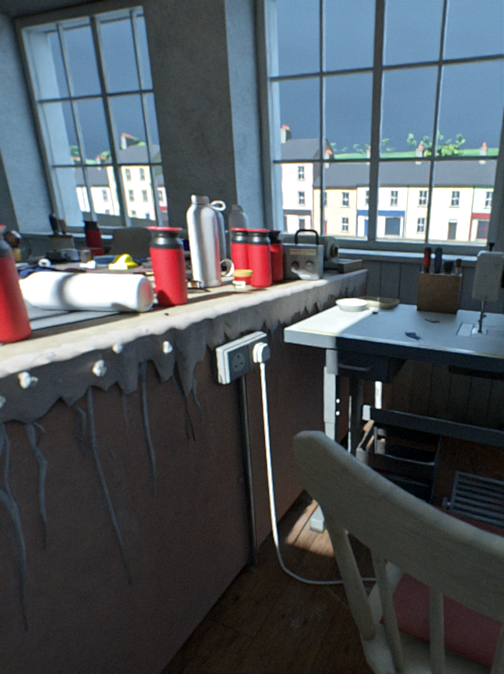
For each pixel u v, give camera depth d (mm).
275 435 1273
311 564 1248
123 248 2119
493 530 793
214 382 947
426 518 325
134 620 807
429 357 1019
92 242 1966
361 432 2062
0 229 593
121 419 713
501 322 1337
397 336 1115
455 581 328
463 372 1162
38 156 2959
